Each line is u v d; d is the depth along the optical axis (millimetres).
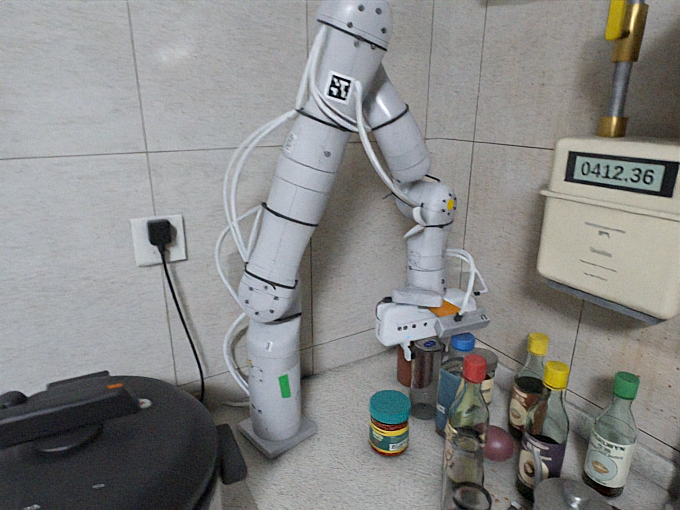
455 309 777
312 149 643
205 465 503
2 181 659
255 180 860
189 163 789
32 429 460
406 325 845
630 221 582
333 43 591
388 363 1107
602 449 711
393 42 933
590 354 839
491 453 781
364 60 607
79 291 754
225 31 760
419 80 993
